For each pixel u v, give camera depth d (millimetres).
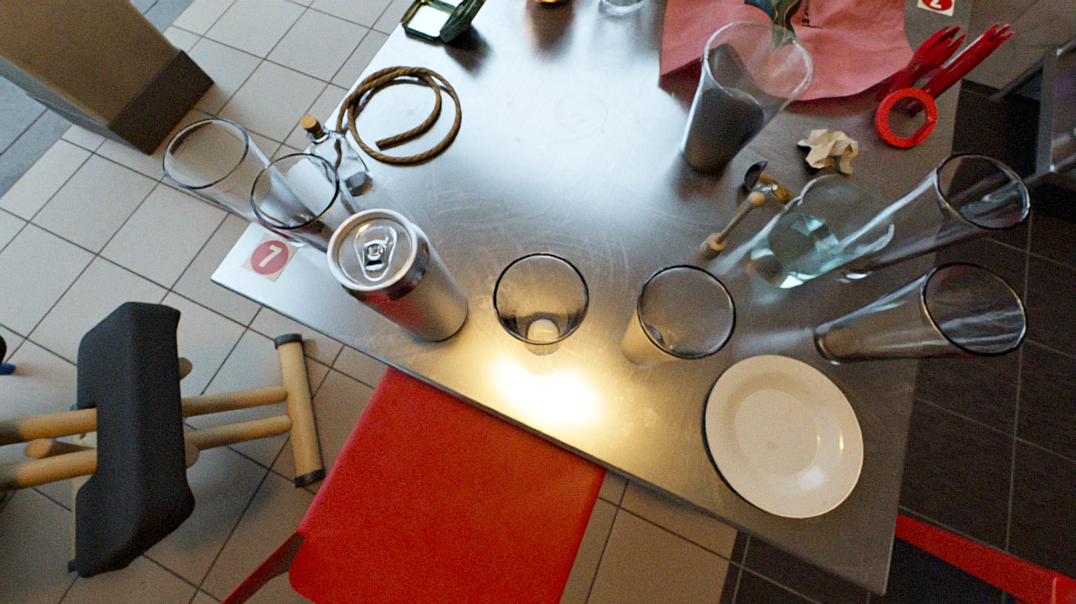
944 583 959
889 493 351
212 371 1138
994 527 995
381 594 596
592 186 451
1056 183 1105
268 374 1133
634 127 476
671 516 1010
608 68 505
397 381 692
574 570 976
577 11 536
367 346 397
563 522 622
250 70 1487
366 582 601
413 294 270
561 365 389
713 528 1001
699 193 447
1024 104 1399
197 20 1570
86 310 1199
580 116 482
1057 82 1178
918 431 1067
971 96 1413
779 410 370
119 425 671
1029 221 1259
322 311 408
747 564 976
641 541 994
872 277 414
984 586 956
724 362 388
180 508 663
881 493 351
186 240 1269
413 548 615
